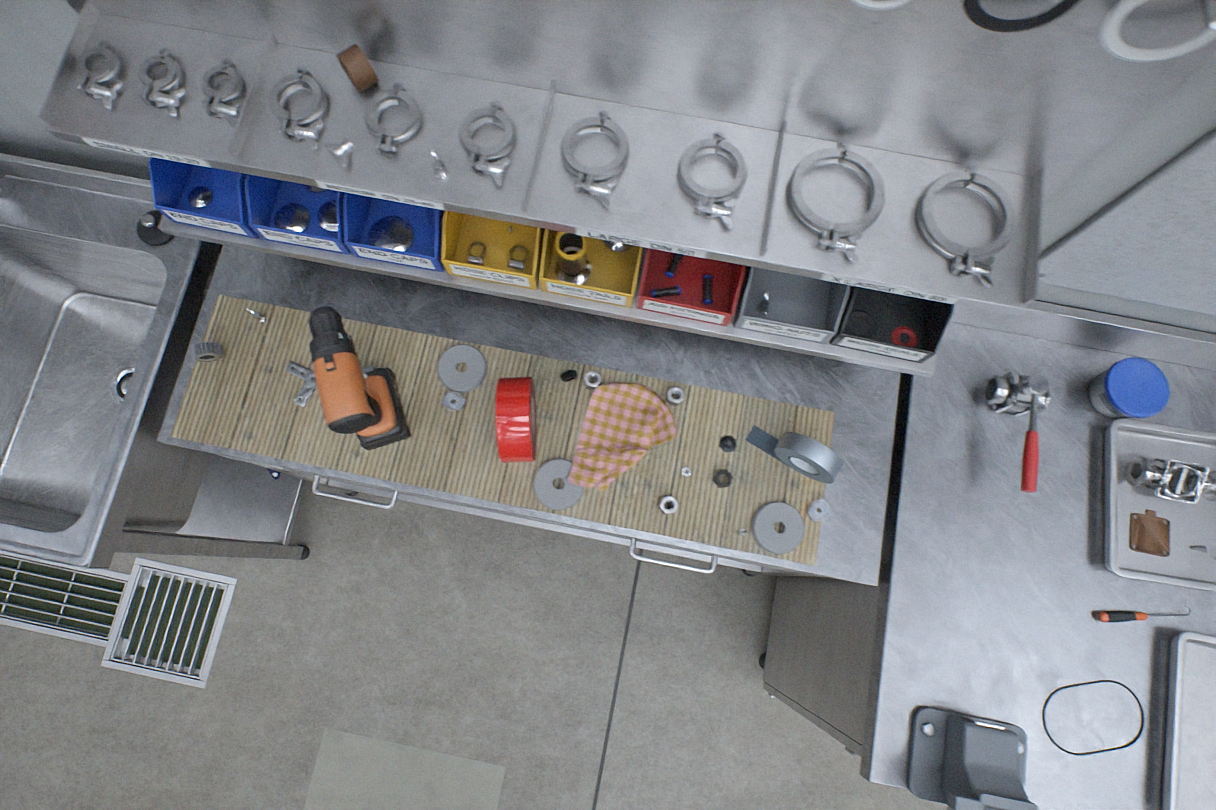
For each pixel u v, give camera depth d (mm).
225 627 1981
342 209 986
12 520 1190
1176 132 740
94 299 1583
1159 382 1151
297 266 1255
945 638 1118
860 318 1015
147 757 1906
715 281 1027
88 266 1404
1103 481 1174
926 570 1141
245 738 1917
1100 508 1164
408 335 1224
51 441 1512
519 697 1942
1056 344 1226
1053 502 1166
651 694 1945
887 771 1075
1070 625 1123
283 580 2010
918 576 1139
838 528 1156
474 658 1964
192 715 1930
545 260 985
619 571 2017
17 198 1284
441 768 1902
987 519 1160
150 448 1298
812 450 1078
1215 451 1181
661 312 1015
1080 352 1223
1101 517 1161
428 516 2051
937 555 1147
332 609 1992
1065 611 1127
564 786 1893
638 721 1929
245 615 1988
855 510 1162
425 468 1173
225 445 1181
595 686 1949
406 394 1201
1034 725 1090
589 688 1948
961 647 1115
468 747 1914
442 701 1939
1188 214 845
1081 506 1165
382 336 1224
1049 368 1217
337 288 1246
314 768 1901
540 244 982
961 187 817
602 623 1986
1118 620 1111
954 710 1094
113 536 1185
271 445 1181
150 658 1978
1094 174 828
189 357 1218
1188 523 1155
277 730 1922
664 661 1964
